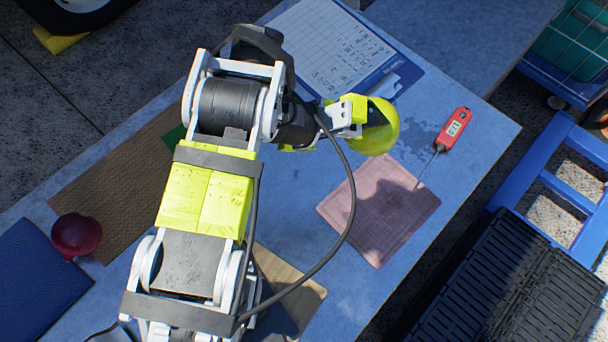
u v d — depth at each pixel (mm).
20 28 2054
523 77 2093
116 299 706
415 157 849
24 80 1931
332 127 468
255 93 371
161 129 839
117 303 703
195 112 374
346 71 922
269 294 699
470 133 879
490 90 1458
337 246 357
